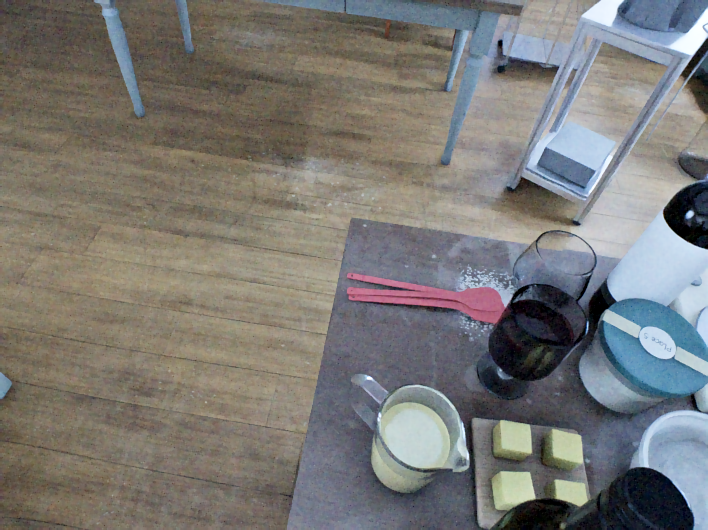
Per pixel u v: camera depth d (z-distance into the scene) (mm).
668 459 456
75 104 2419
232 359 1574
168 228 1924
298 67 2817
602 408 539
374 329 582
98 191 2028
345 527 443
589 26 1616
